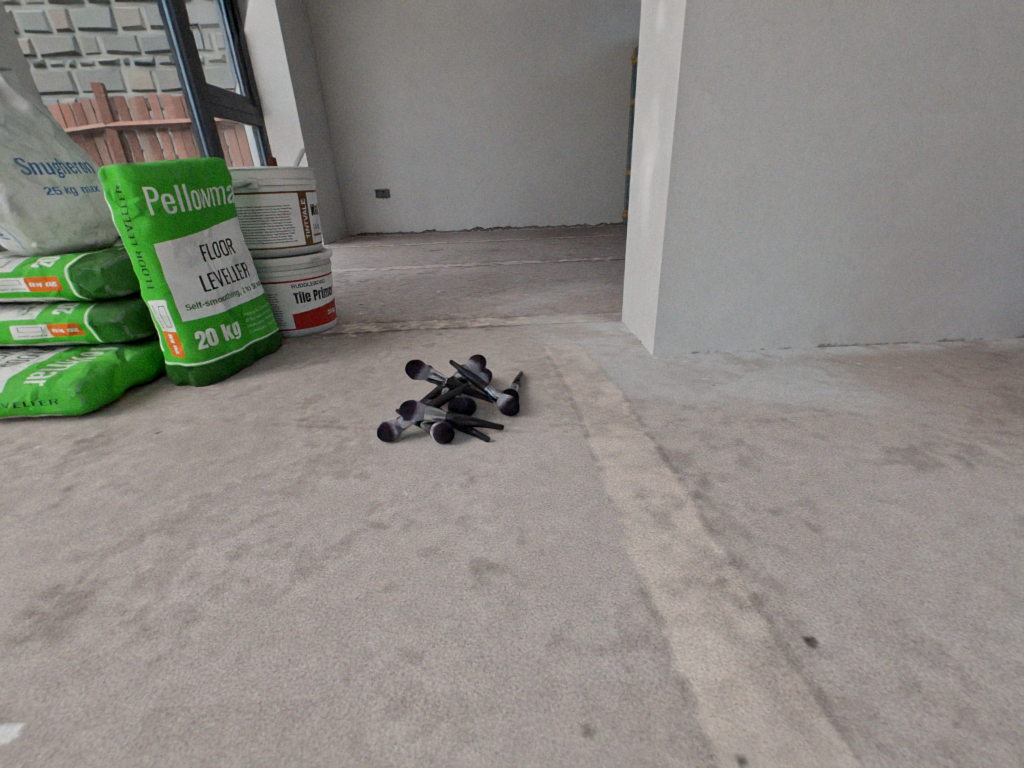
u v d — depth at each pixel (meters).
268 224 1.332
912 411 0.878
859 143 1.017
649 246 1.192
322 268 1.463
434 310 1.733
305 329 1.481
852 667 0.433
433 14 3.860
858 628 0.469
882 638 0.458
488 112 4.160
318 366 1.228
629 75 4.077
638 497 0.673
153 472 0.785
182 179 1.028
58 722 0.416
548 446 0.812
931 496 0.651
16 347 1.142
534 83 4.080
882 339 1.208
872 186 1.054
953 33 0.940
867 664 0.435
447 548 0.594
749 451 0.773
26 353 1.085
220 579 0.561
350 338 1.448
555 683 0.429
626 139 4.282
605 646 0.461
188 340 1.077
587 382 1.062
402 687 0.431
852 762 0.364
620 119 4.214
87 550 0.617
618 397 0.983
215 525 0.653
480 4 3.842
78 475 0.786
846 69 0.959
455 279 2.288
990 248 1.120
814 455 0.755
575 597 0.516
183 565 0.585
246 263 1.248
